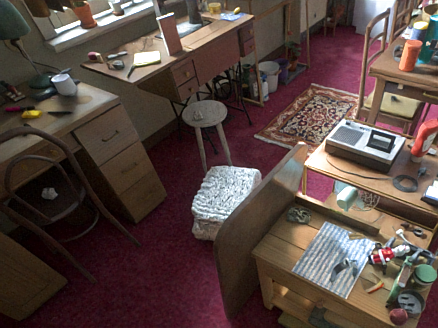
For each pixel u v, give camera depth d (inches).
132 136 63.71
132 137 63.81
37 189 60.24
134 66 64.38
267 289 54.32
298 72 123.60
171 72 67.35
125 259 71.45
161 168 91.00
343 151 47.59
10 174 45.19
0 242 50.95
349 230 47.40
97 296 65.79
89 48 70.24
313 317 55.43
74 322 62.34
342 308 42.20
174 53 67.58
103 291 66.49
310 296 45.23
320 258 44.21
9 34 52.17
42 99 57.40
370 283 41.14
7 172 44.73
